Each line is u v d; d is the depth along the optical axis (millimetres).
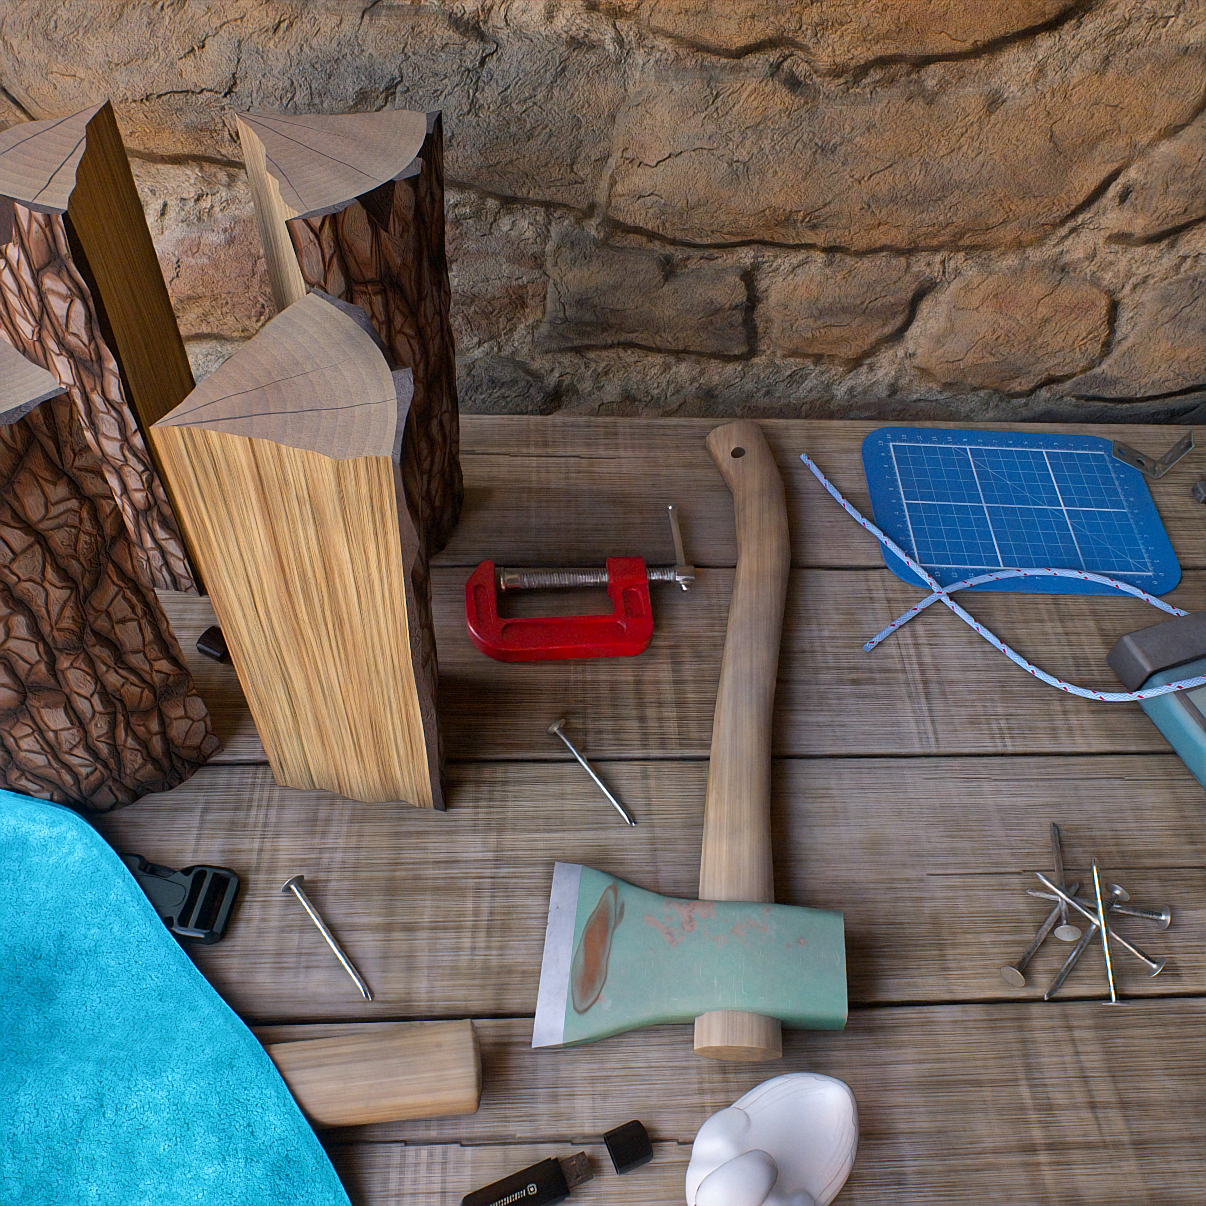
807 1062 467
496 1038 465
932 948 501
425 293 484
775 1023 454
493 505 648
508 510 647
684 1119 450
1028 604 629
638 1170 438
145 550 572
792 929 469
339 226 423
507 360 714
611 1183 434
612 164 593
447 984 477
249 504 368
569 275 657
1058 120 594
